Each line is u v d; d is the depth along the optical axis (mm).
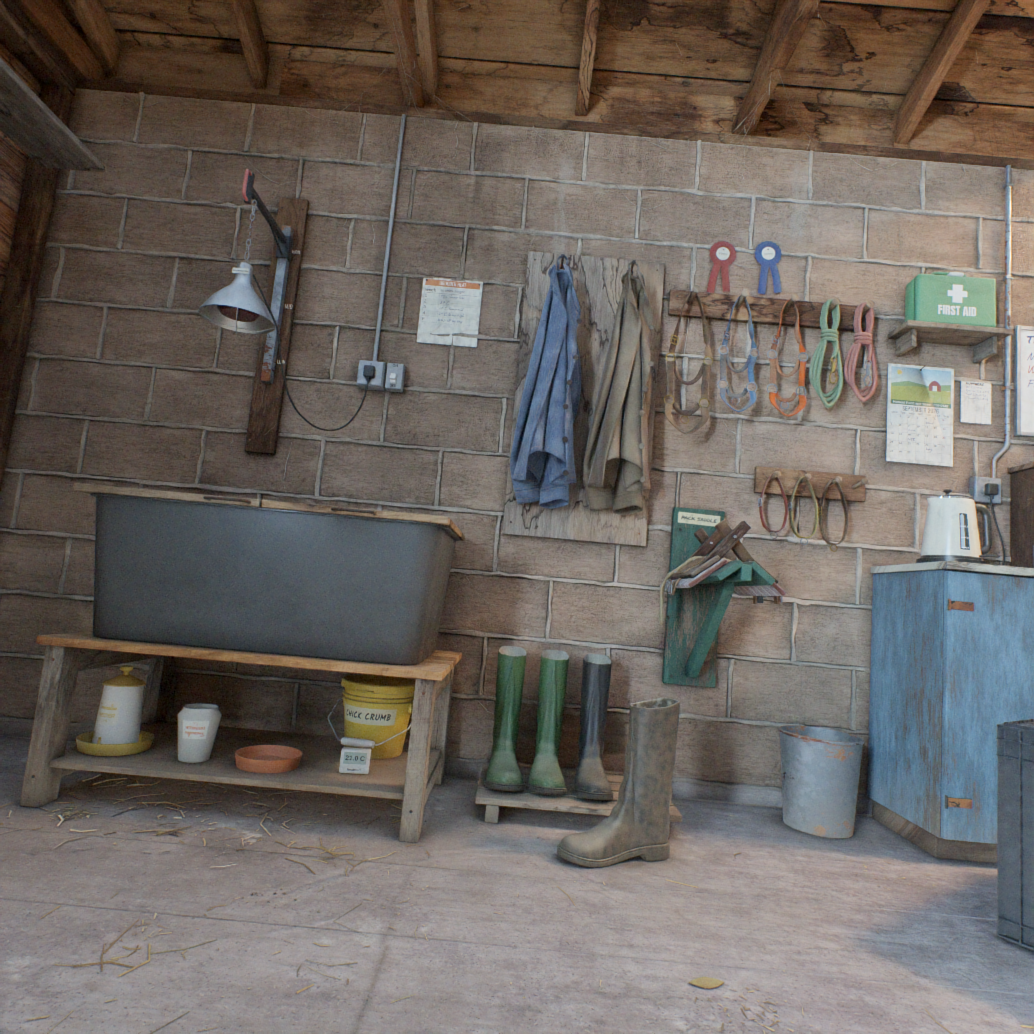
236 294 1961
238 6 2333
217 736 2011
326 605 1695
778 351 2357
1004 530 2286
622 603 2251
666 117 2577
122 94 2463
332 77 2594
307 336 2357
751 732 2204
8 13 2133
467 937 1184
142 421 2316
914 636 1992
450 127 2452
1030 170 2447
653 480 2300
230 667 2222
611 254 2397
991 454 2317
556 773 1898
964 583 1861
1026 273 2385
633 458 2100
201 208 2412
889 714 2086
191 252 2392
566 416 2128
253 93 2468
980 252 2396
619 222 2412
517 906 1319
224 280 2380
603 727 2032
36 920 1114
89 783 1809
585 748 1983
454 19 2431
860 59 2438
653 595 2255
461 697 2207
